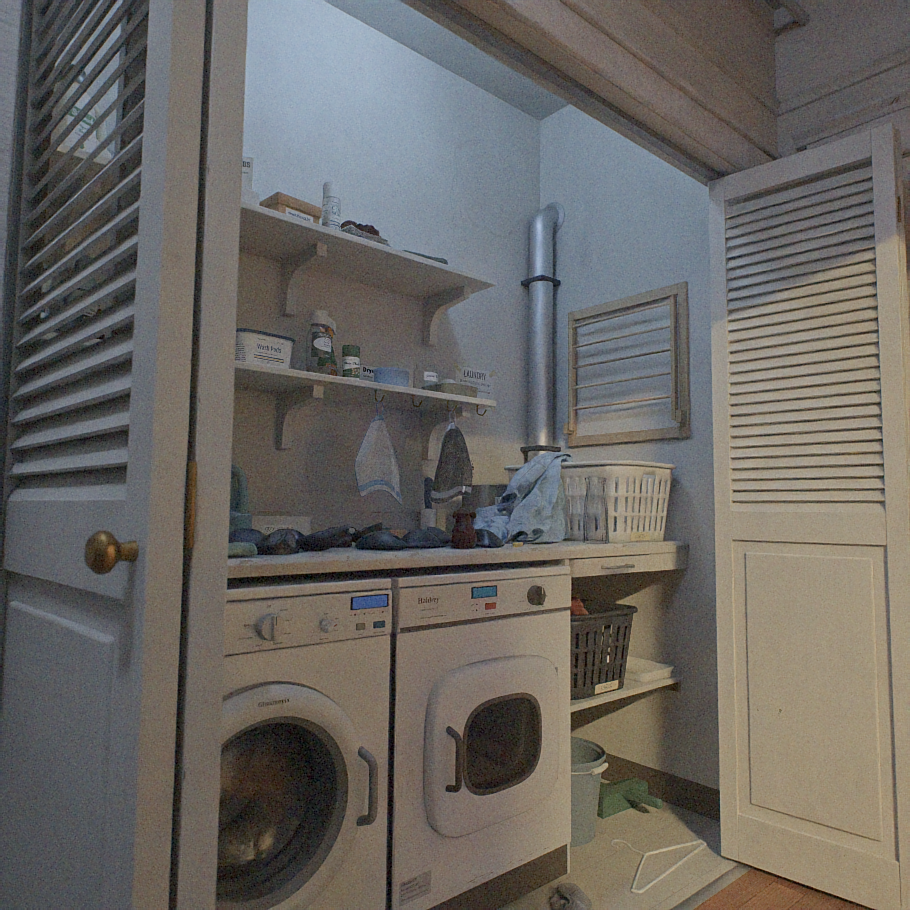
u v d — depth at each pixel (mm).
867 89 2110
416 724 1553
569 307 2833
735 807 1962
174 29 571
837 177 1902
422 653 1575
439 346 2578
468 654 1665
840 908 1747
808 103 2239
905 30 2040
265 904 1268
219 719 566
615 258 2671
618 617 2118
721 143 2012
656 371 2501
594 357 2720
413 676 1555
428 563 1613
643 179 2594
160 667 538
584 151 2822
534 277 2826
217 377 581
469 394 2335
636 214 2609
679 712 2353
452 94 2690
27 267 849
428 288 2406
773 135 2294
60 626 678
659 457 2471
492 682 1660
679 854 2008
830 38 2202
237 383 1957
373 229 2139
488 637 1711
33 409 809
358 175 2379
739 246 2079
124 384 604
